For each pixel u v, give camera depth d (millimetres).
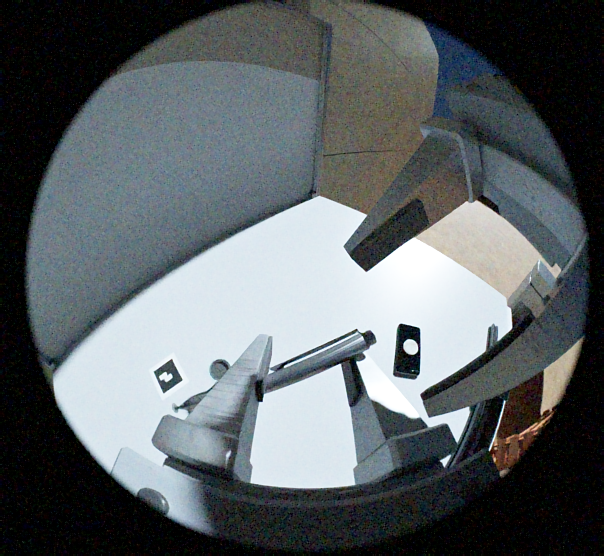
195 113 349
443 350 395
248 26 192
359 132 1125
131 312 417
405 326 443
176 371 332
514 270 1925
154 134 301
